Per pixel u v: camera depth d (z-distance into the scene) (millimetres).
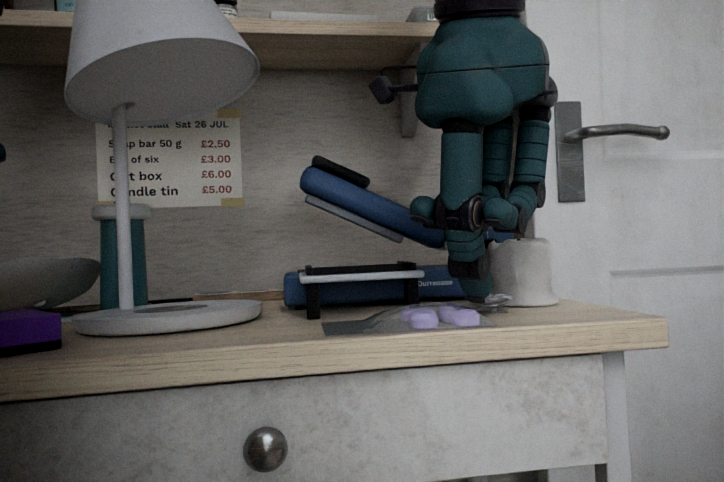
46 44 886
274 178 1044
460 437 567
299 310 782
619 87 1001
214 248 1023
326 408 546
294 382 542
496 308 671
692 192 1014
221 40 645
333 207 818
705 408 1007
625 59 1002
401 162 1084
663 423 993
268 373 527
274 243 1041
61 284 777
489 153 660
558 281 969
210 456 528
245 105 1040
